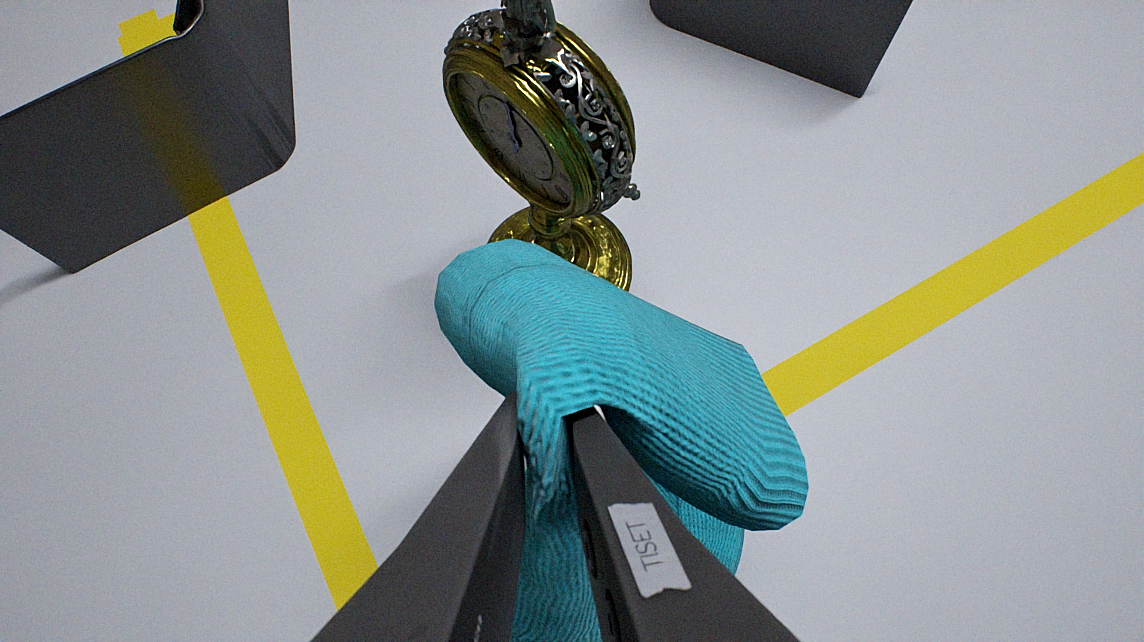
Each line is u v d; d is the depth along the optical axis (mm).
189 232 324
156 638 265
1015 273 310
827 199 324
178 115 279
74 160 270
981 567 269
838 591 267
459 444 289
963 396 292
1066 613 262
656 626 72
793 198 324
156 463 288
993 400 291
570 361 107
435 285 313
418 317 308
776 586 268
